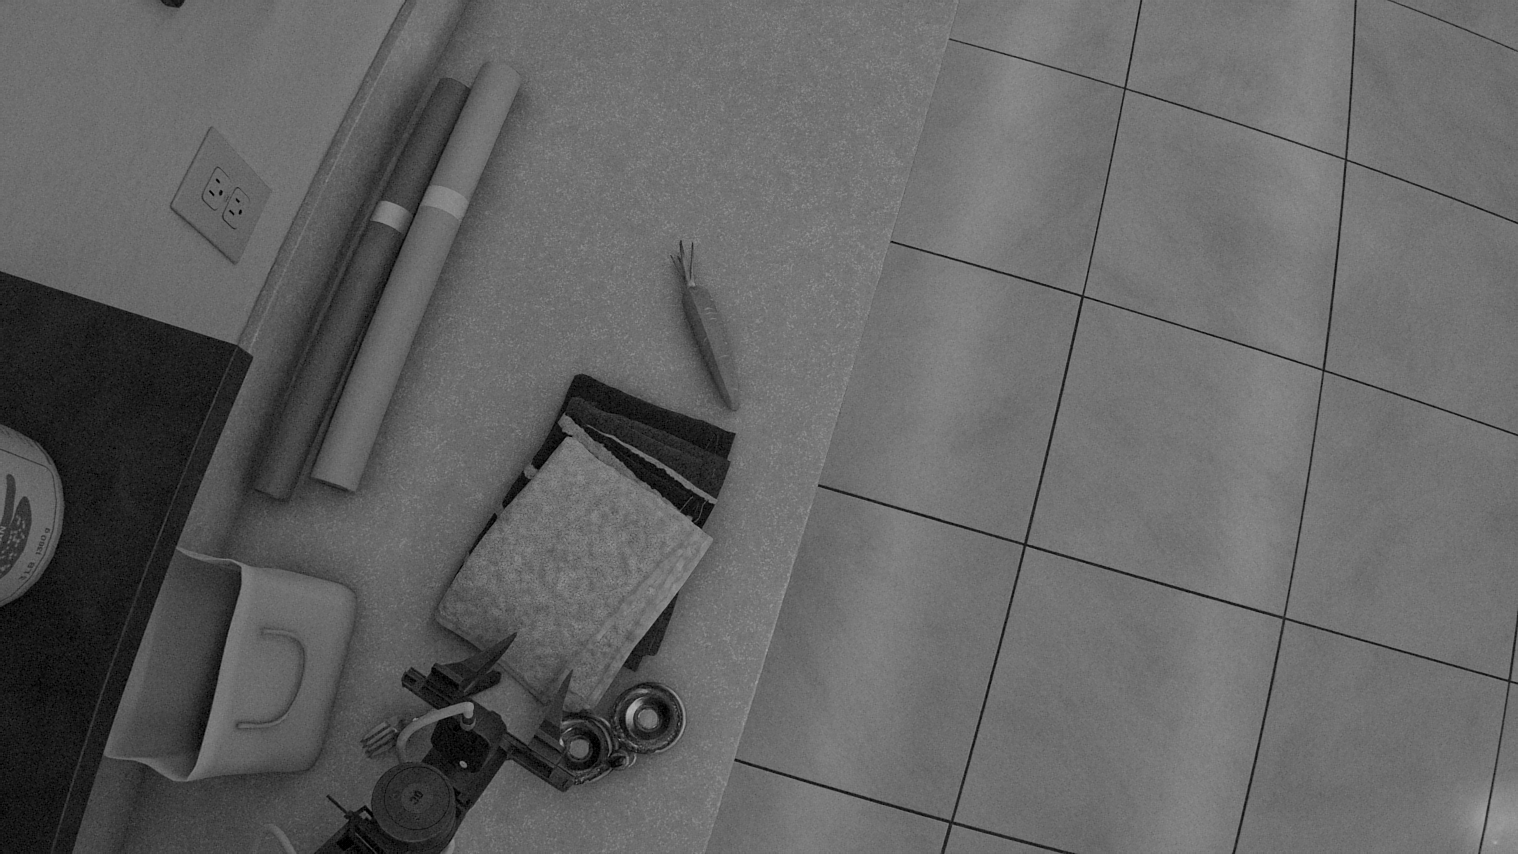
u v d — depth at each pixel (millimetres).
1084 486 1931
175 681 837
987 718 1821
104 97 677
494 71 1089
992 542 1904
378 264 1043
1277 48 2198
